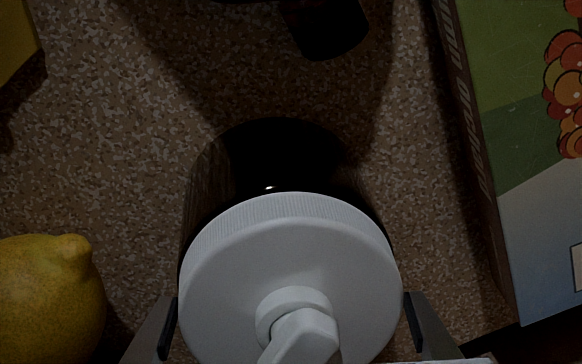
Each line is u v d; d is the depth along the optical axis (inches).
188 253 9.56
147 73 11.15
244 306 9.48
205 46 11.15
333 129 12.51
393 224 13.93
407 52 12.05
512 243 12.13
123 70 11.02
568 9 10.00
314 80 11.93
